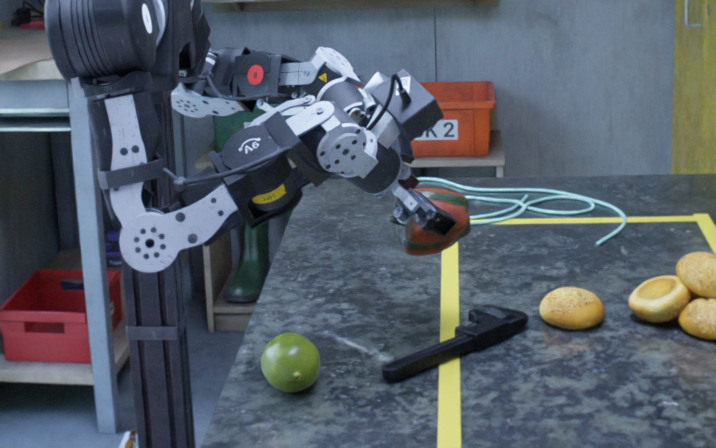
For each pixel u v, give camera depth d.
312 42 3.601
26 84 2.709
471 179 2.060
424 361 1.323
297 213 1.913
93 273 2.777
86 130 2.713
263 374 1.338
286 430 1.206
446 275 1.619
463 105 3.266
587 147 3.571
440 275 1.620
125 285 1.445
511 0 3.515
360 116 1.546
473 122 3.280
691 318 1.375
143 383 1.478
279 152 1.233
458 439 1.172
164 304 1.456
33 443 2.815
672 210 1.844
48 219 3.659
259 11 3.583
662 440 1.145
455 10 3.538
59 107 2.710
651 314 1.405
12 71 2.675
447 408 1.238
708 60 2.965
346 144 1.268
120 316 3.136
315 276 1.636
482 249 1.714
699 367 1.299
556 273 1.606
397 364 1.316
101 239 2.780
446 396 1.266
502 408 1.232
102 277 2.780
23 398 3.055
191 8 1.505
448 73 3.575
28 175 3.496
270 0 3.399
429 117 1.307
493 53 3.550
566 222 1.812
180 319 1.472
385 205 1.937
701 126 3.066
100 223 2.776
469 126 3.285
